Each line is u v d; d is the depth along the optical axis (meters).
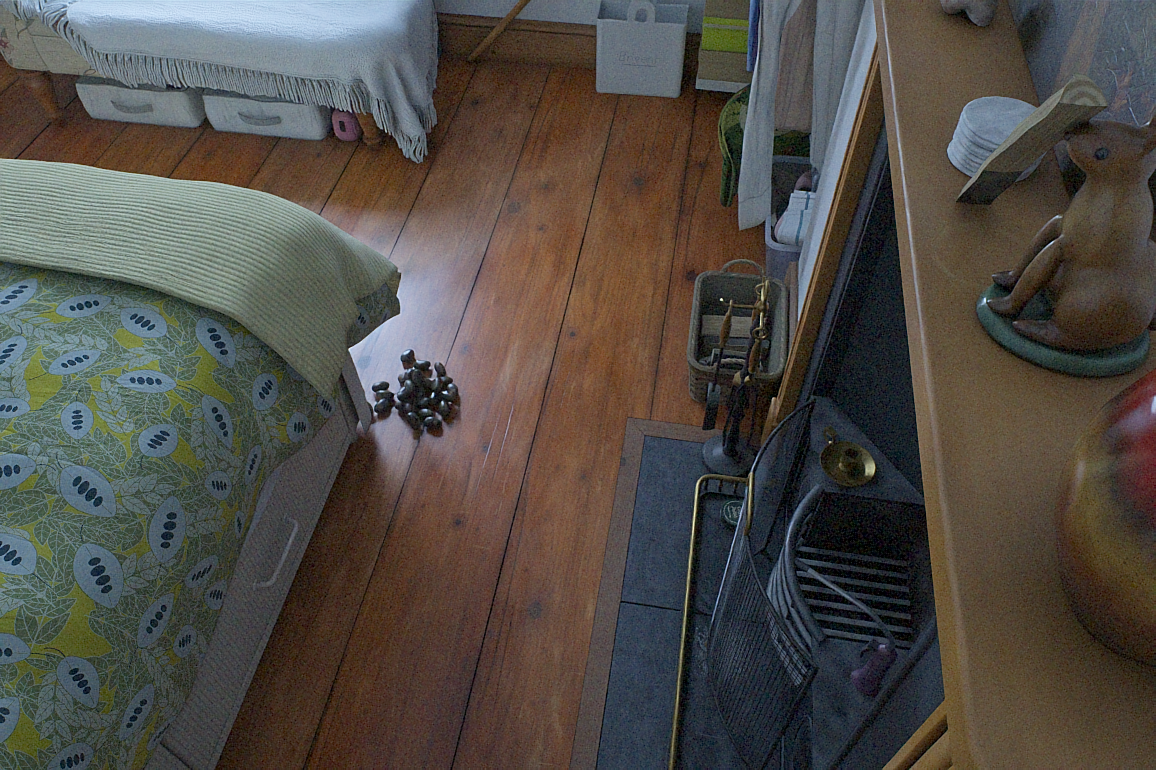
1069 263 0.436
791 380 1.871
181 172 2.889
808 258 2.159
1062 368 0.456
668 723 1.722
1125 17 0.532
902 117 0.615
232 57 2.678
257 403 1.481
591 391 2.272
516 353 2.359
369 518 2.029
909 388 1.485
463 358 2.348
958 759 0.350
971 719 0.346
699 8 3.062
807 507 1.546
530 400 2.253
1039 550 0.393
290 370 1.566
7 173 1.652
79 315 1.422
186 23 2.646
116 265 1.463
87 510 1.216
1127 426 0.305
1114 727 0.343
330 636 1.843
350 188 2.828
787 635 1.265
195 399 1.375
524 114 3.096
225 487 1.400
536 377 2.304
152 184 1.646
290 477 1.782
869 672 1.299
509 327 2.422
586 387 2.281
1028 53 0.658
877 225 1.383
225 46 2.653
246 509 1.493
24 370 1.327
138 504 1.247
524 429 2.193
